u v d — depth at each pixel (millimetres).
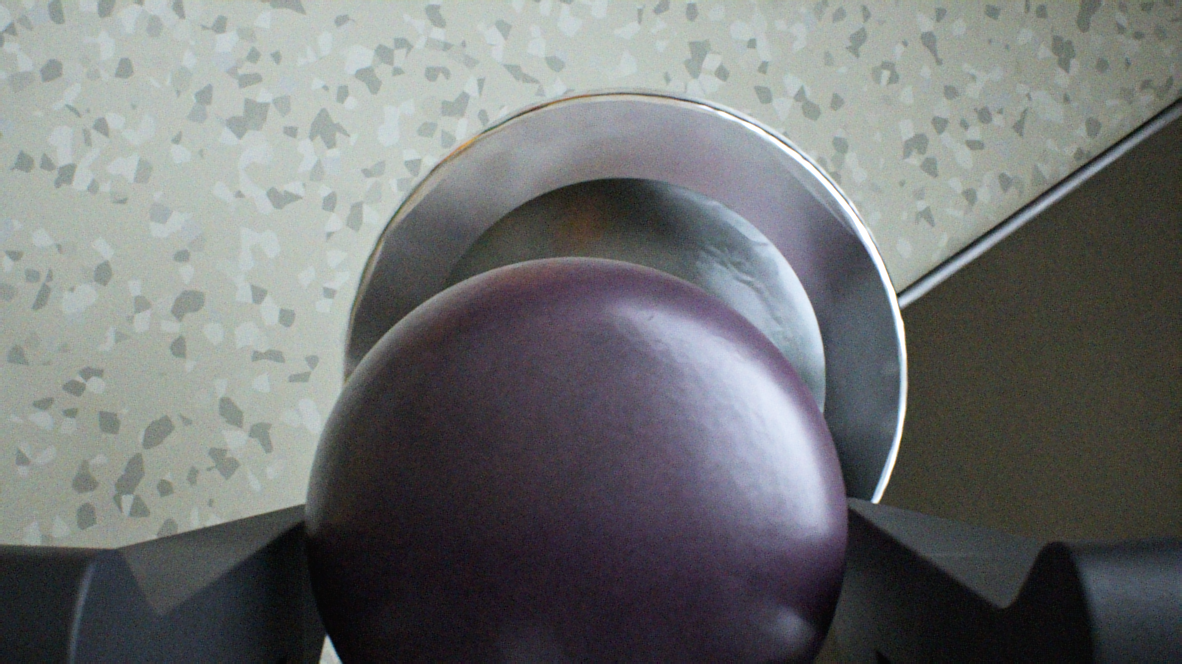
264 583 206
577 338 201
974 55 378
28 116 317
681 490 199
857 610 221
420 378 203
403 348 205
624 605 199
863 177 370
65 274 319
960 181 377
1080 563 159
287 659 214
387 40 338
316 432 333
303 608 220
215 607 190
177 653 179
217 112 327
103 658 161
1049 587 164
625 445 199
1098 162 391
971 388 650
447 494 200
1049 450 636
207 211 327
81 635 157
